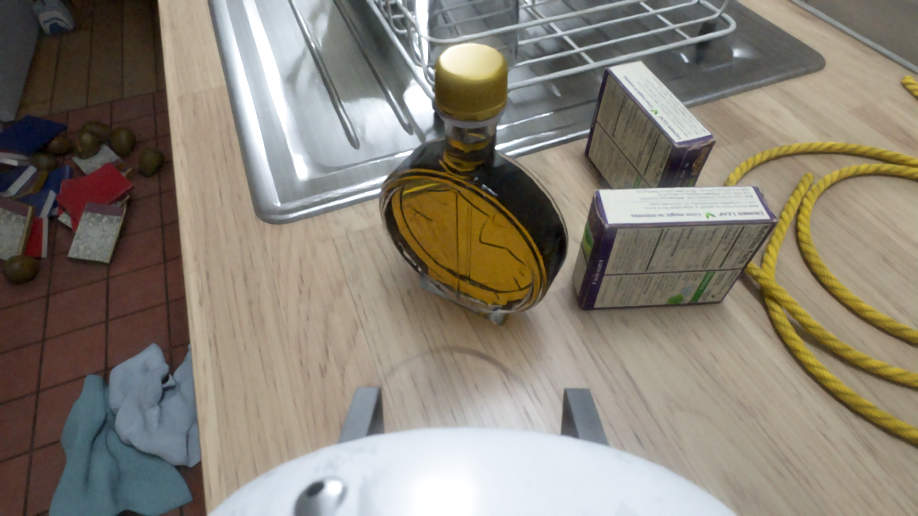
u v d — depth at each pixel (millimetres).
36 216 1532
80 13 2464
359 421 80
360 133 424
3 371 1297
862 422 265
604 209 261
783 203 362
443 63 199
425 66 406
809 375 282
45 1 2281
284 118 430
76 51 2248
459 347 296
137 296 1434
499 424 267
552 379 283
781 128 414
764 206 262
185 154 405
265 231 353
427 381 283
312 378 285
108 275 1486
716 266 281
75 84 2089
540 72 471
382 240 347
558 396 276
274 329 305
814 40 496
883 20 472
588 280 290
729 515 55
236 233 353
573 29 523
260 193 371
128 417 1158
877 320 297
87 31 2355
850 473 250
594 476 51
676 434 263
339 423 269
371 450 55
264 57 489
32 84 2094
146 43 2281
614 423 267
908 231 345
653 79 332
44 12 2265
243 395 279
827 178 366
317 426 268
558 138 404
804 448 258
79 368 1299
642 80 332
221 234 352
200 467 1144
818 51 484
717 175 381
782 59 472
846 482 247
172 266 1498
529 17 540
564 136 406
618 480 52
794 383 279
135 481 1119
